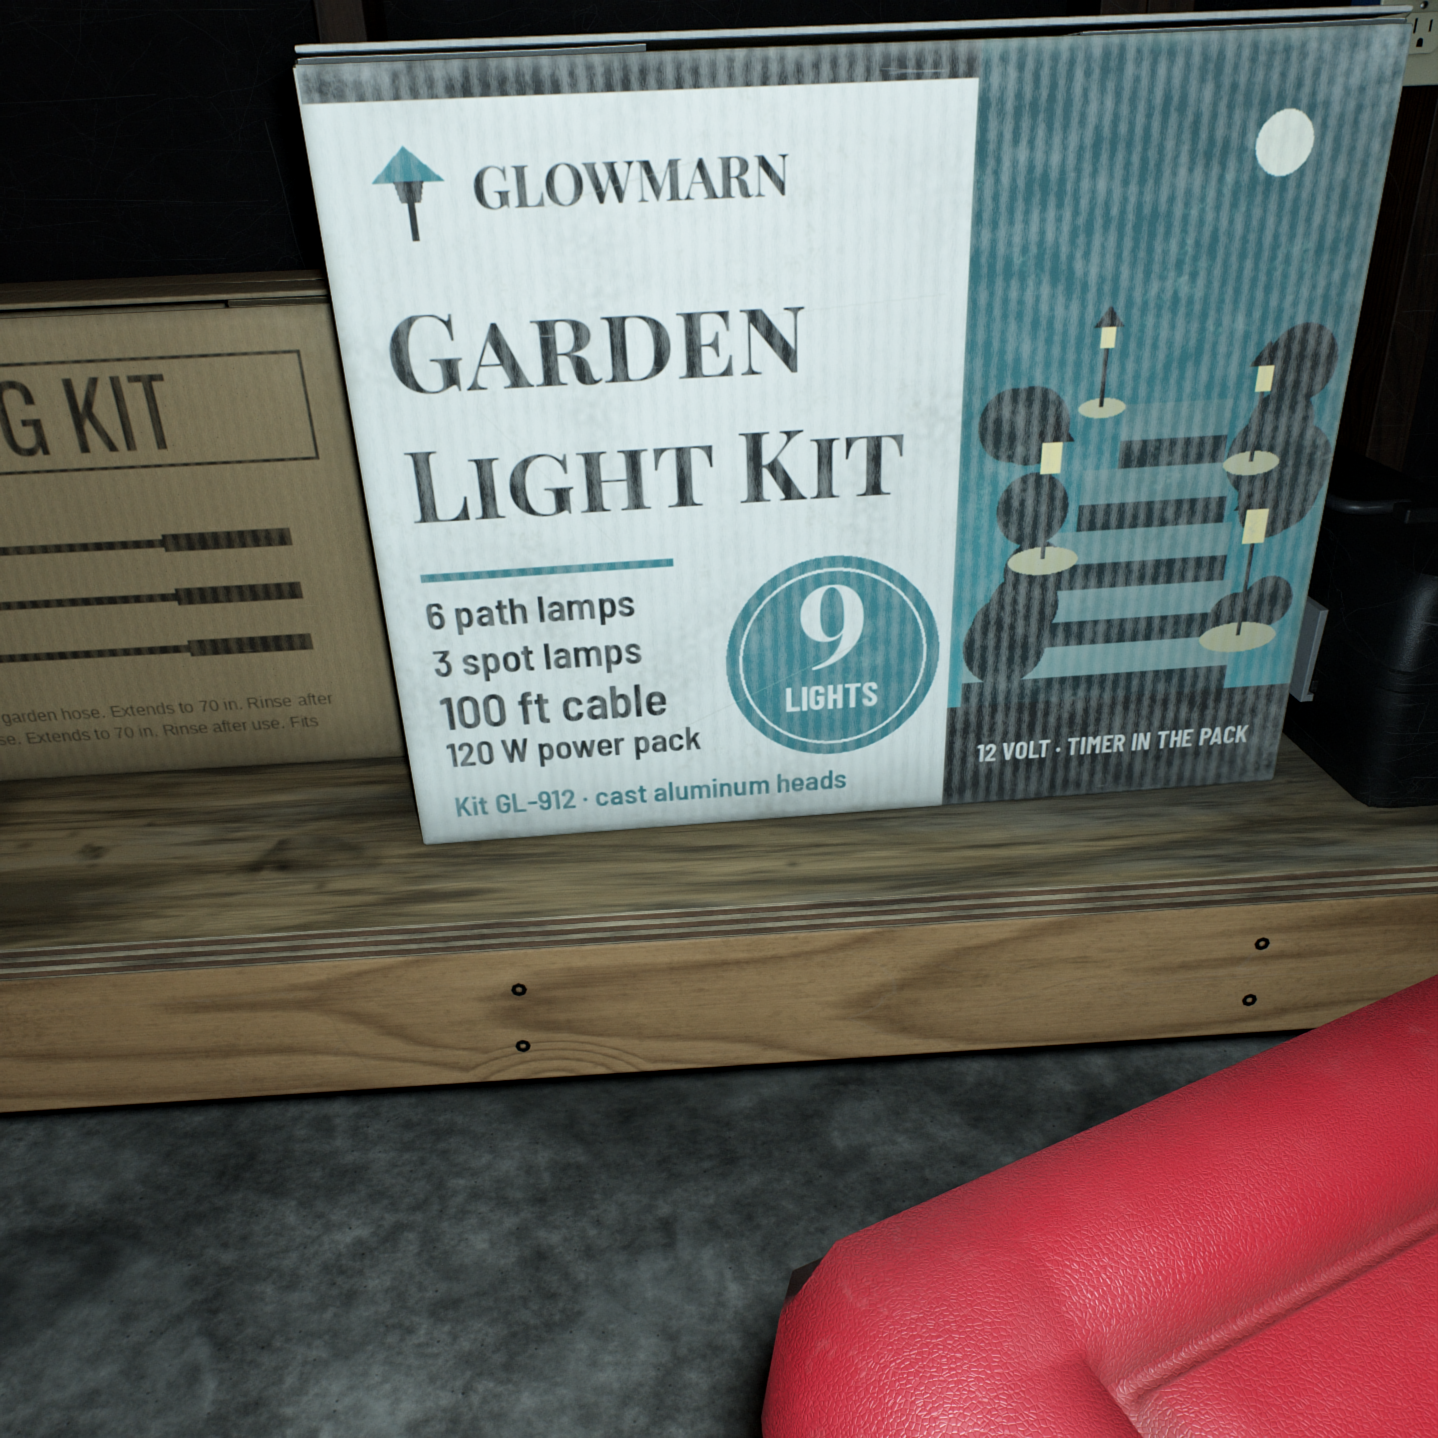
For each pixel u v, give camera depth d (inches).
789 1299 9.96
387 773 30.55
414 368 22.82
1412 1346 9.35
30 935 24.82
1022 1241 9.60
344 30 37.07
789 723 26.77
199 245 42.71
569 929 24.85
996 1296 9.15
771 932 25.14
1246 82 21.91
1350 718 27.40
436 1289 30.57
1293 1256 9.93
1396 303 42.28
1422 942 26.17
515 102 21.05
